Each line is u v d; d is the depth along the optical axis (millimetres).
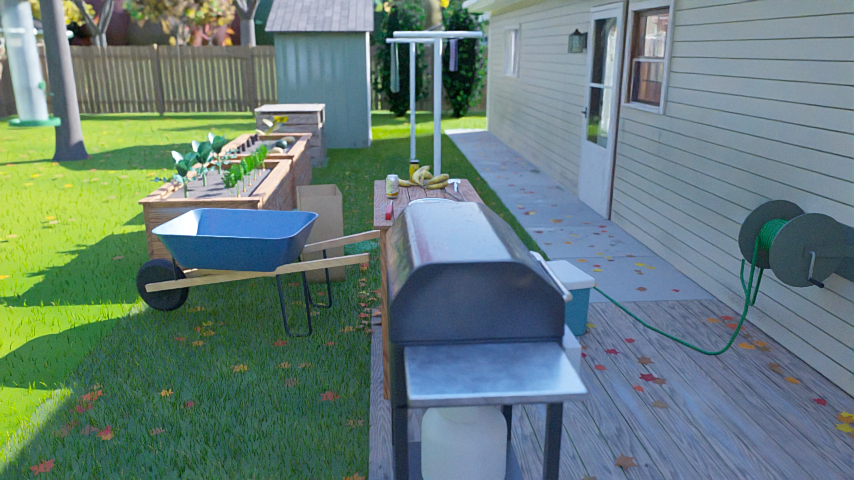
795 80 3587
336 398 3202
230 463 2701
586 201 7118
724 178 4347
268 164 6421
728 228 4310
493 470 2180
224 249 3744
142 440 2826
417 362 1682
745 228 3379
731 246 4278
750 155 4037
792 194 3634
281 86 10799
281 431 2898
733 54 4205
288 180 6409
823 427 2953
